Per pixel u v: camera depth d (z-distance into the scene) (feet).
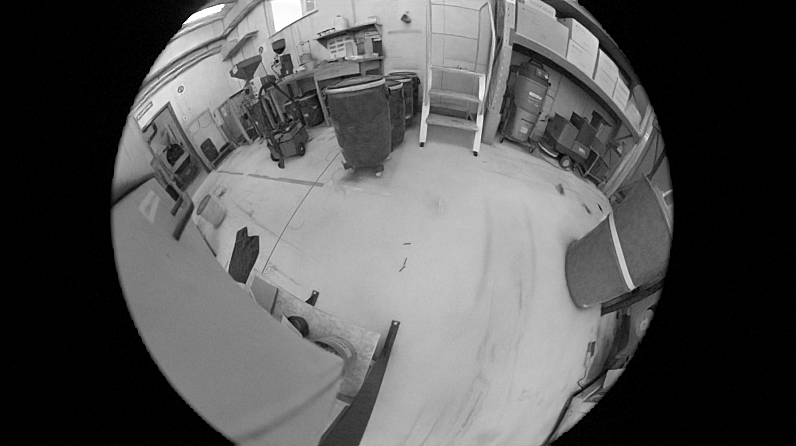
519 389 0.956
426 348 1.874
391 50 4.487
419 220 3.251
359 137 2.929
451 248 2.851
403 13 2.849
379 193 3.732
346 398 0.537
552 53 1.276
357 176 4.134
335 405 1.186
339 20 2.959
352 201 3.644
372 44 4.118
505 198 3.455
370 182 3.967
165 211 0.166
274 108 7.783
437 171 4.084
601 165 2.908
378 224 3.252
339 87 2.122
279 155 4.489
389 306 2.332
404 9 2.667
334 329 0.890
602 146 2.358
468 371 1.513
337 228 3.246
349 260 2.834
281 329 0.236
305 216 3.477
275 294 1.001
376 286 2.540
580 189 3.540
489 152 4.620
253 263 2.763
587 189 3.529
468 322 2.043
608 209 2.761
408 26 3.372
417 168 4.184
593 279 1.208
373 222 3.286
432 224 3.178
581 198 3.276
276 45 3.947
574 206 3.112
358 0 2.325
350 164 3.689
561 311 1.646
